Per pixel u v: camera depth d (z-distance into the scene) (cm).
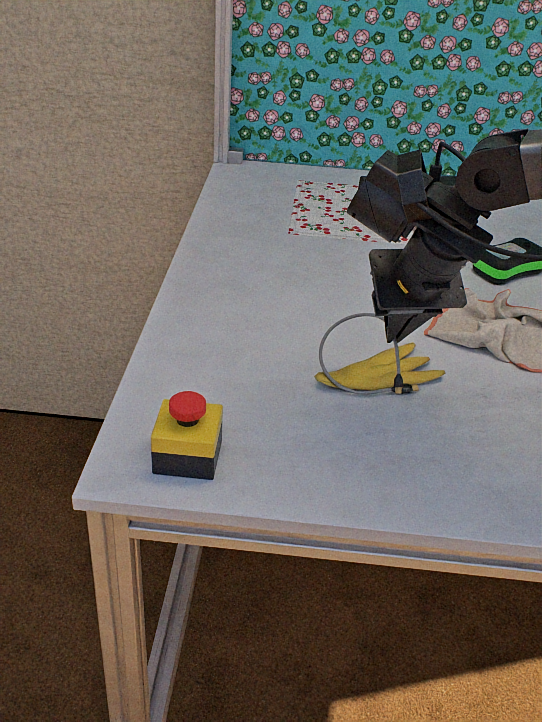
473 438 93.1
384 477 86.7
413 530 80.3
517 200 71.3
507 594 181.0
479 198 72.7
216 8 146.7
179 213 185.7
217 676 159.9
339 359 105.5
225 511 81.2
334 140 161.7
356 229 139.8
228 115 158.0
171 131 174.6
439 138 159.4
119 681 102.9
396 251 87.1
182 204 184.4
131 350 209.6
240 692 157.2
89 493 82.3
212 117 172.0
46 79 170.7
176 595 148.6
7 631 166.1
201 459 83.2
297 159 164.7
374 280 85.4
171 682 133.7
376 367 102.8
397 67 152.4
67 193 185.5
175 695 156.0
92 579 178.5
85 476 84.4
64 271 197.7
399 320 89.2
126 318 204.0
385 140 160.7
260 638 167.9
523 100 153.6
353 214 81.4
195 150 176.6
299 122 160.2
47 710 152.0
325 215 144.2
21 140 179.1
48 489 201.5
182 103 170.9
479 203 73.0
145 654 104.3
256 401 96.9
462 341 108.4
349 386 99.3
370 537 80.9
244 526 81.8
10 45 167.3
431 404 98.2
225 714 153.2
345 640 168.5
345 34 149.9
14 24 164.8
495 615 175.9
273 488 84.4
